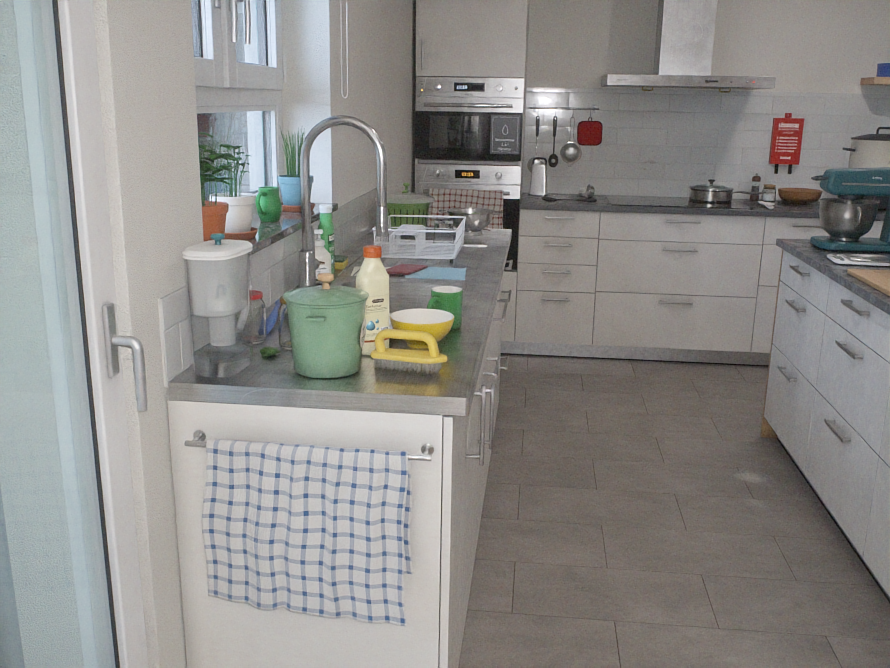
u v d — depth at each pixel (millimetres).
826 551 2942
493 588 2692
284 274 2498
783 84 5120
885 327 2598
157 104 1640
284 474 1694
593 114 5279
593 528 3082
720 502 3298
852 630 2496
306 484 1693
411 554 1764
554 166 5316
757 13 5037
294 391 1700
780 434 3644
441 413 1678
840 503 2906
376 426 1700
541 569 2806
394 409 1687
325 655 1850
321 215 2741
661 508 3243
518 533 3038
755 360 5031
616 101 5244
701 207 4803
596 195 5357
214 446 1693
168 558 1785
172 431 1753
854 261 3134
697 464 3645
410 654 1826
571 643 2422
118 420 1552
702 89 5179
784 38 5055
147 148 1607
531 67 5256
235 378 1758
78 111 1370
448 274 2855
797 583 2742
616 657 2363
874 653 2390
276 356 1912
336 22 3009
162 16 1642
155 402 1692
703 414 4236
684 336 4970
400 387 1720
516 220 4906
